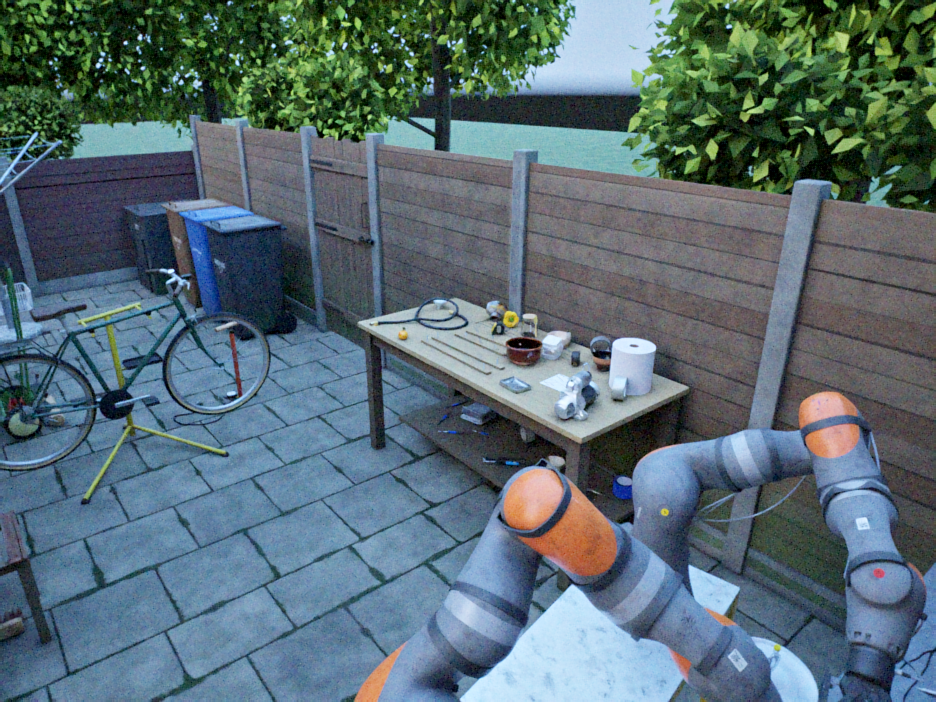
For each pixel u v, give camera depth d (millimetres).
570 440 2712
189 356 5584
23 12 7139
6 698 2475
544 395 2976
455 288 4353
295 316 6523
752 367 2811
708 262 2854
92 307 6811
